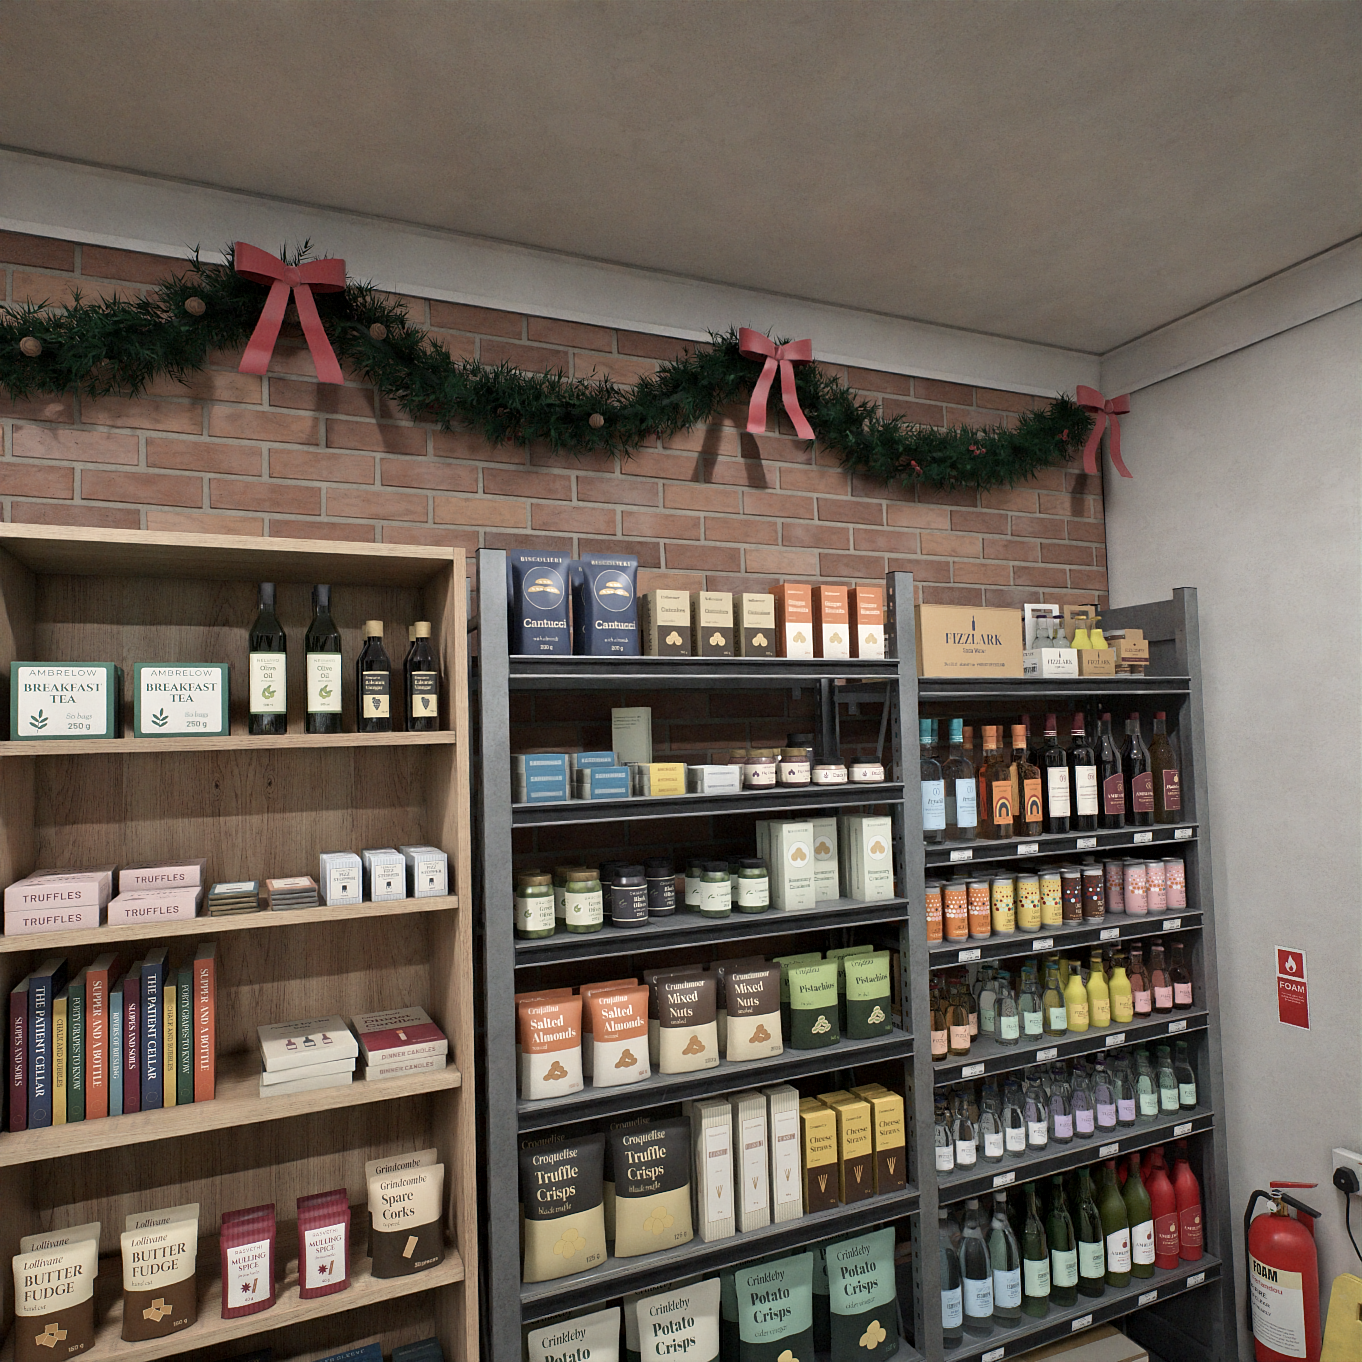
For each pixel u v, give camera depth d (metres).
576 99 1.653
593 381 2.165
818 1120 2.033
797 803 2.030
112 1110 1.565
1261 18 1.507
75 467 1.851
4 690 1.552
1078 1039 2.307
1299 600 2.426
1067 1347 2.476
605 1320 1.853
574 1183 1.818
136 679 1.559
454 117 1.692
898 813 2.163
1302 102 1.715
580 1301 1.780
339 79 1.587
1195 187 1.978
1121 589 2.922
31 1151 1.452
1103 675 2.531
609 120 1.712
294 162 1.809
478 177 1.873
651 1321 1.881
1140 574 2.860
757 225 2.079
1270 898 2.500
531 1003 1.820
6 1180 1.545
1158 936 2.678
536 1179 1.797
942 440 2.542
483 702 1.767
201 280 1.868
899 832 2.160
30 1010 1.527
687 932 1.910
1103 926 2.361
